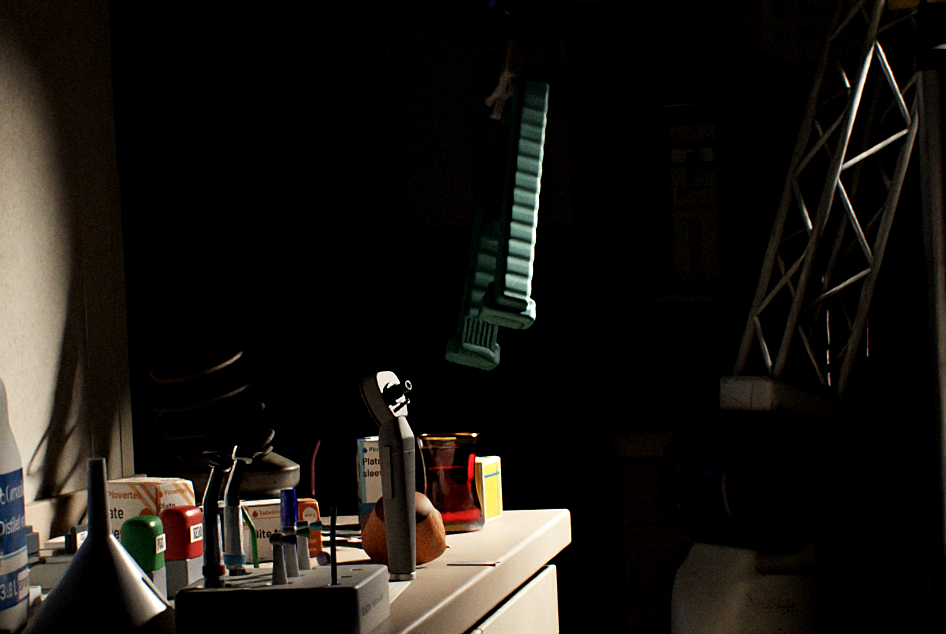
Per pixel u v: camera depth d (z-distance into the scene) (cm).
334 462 420.9
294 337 421.4
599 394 413.5
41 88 247.1
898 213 405.1
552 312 414.4
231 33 421.7
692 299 389.9
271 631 172.3
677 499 290.8
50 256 247.6
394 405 206.1
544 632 253.0
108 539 179.9
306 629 171.9
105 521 180.0
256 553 186.4
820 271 293.9
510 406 415.9
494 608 230.0
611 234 412.5
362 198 418.9
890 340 403.9
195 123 422.9
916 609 352.9
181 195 423.6
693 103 389.0
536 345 415.0
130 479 212.1
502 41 274.0
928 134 288.1
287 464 250.5
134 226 425.3
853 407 389.3
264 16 420.8
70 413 251.5
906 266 405.1
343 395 420.3
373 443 250.4
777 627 282.4
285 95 420.4
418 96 404.3
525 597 241.7
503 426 416.2
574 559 414.9
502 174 273.2
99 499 179.8
